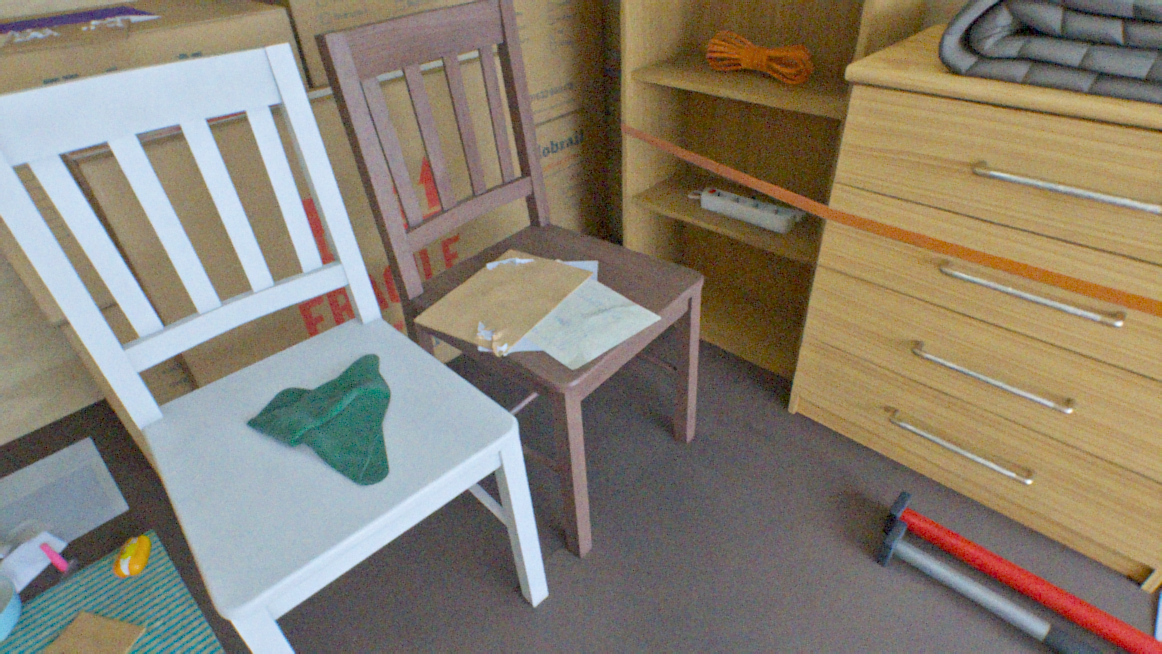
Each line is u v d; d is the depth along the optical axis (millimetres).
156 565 1264
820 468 1398
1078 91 878
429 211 1528
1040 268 995
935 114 1001
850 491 1343
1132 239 897
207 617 1173
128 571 1228
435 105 1427
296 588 763
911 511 1230
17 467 1508
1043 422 1104
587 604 1161
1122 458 1041
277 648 768
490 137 1577
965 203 1030
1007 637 1078
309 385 1001
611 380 1672
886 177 1100
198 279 949
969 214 1033
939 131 1008
